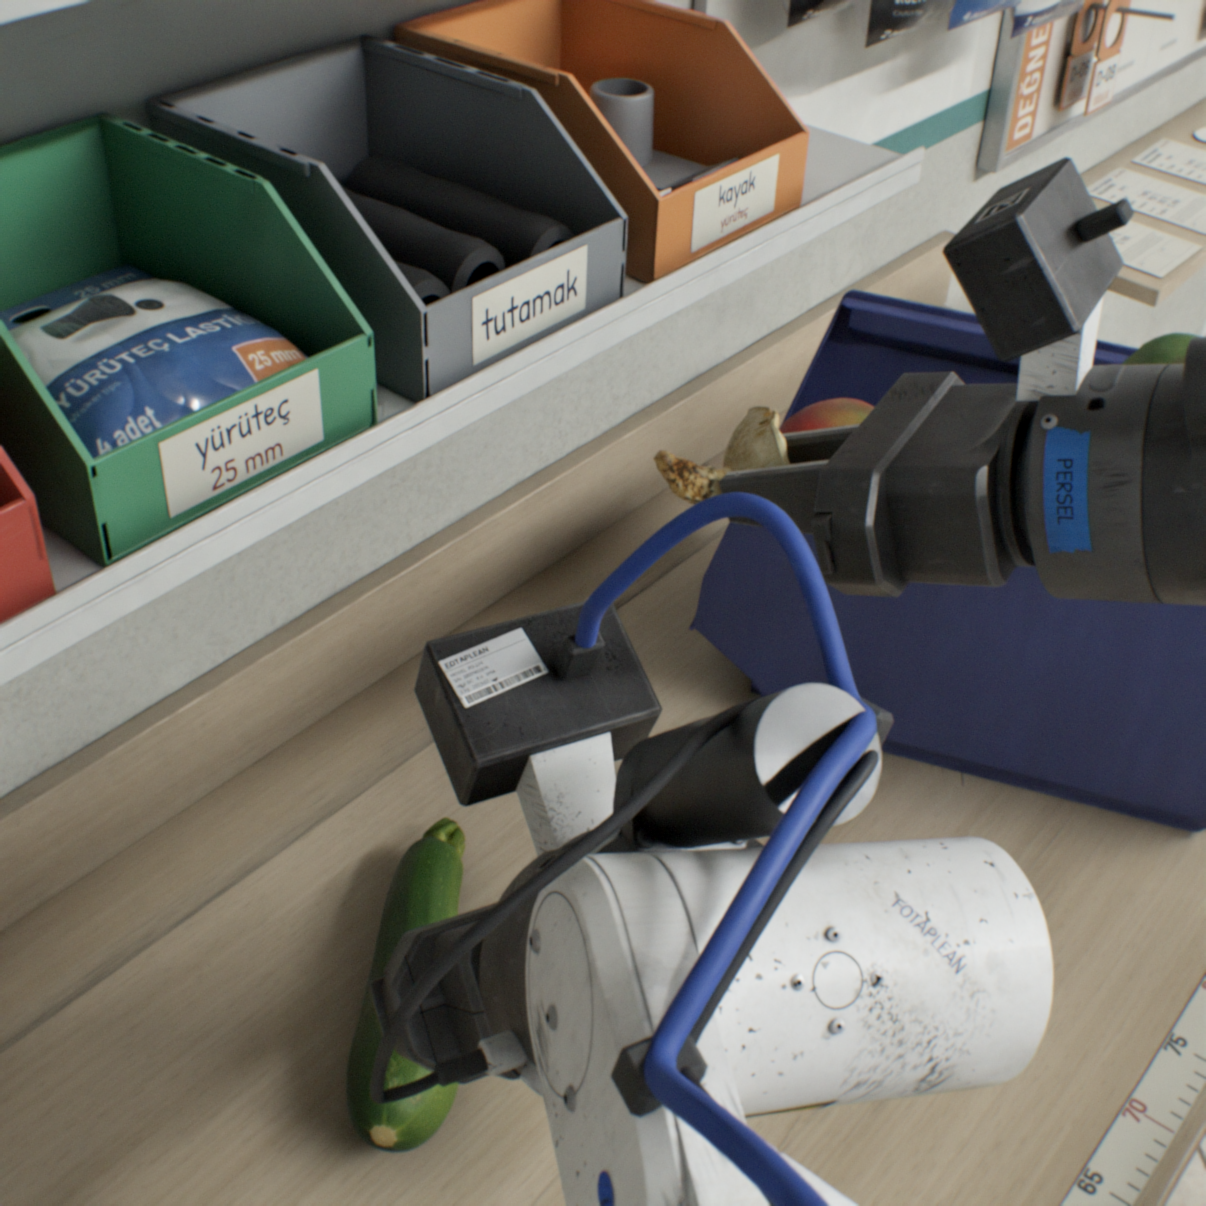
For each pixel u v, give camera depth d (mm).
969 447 558
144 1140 670
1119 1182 671
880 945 349
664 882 345
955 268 509
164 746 802
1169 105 1726
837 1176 673
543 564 1026
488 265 652
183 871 802
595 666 484
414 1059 509
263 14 658
